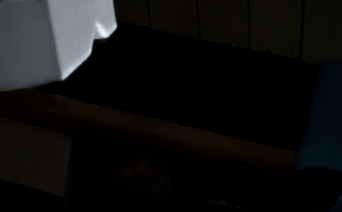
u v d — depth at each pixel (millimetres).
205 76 2620
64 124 2651
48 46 77
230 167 2533
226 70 2566
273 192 2570
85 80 2829
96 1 86
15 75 79
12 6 77
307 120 2395
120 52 2650
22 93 2636
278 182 2557
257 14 2330
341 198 2237
